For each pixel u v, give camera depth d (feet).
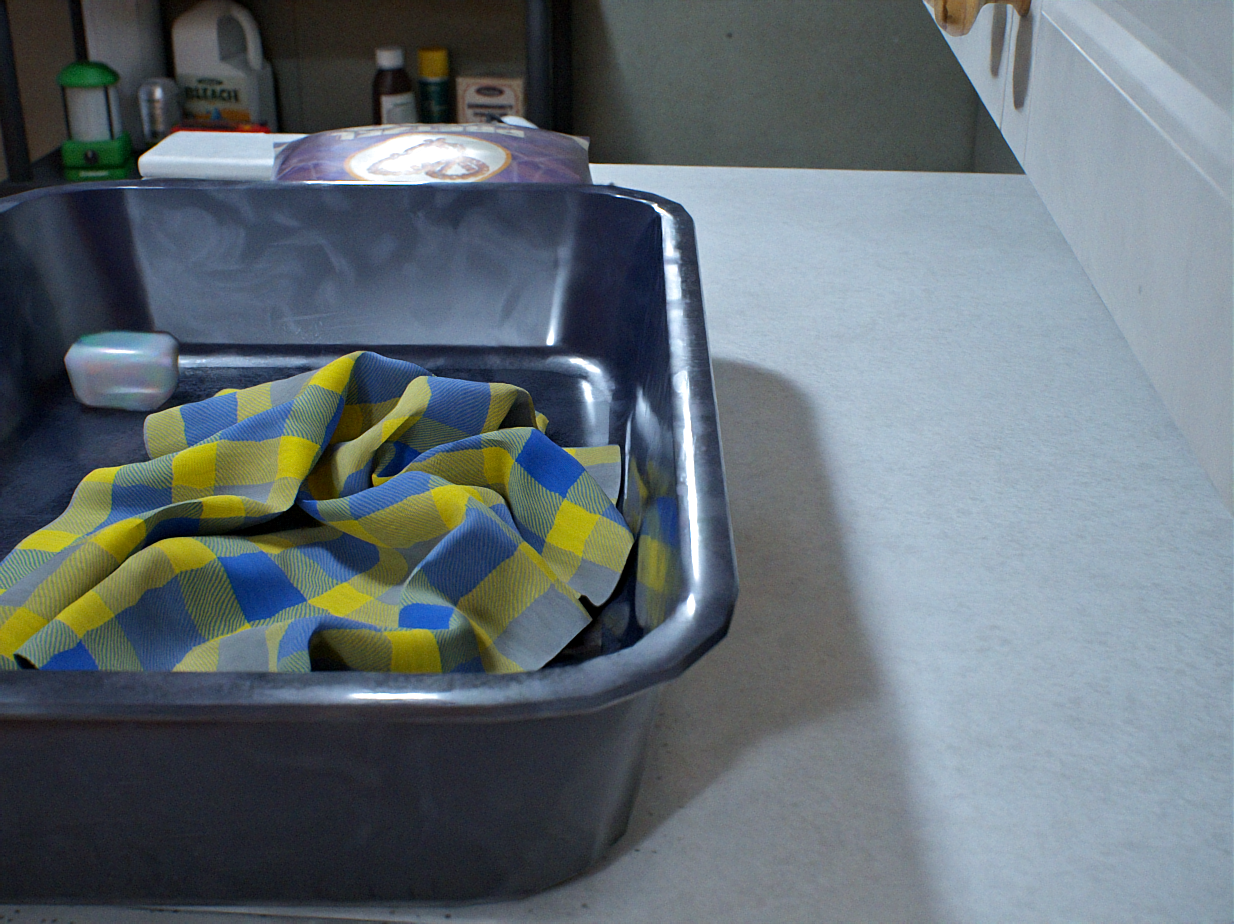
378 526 1.647
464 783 1.135
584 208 2.198
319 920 1.221
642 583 1.526
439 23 9.146
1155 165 1.247
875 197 3.089
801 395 2.178
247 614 1.588
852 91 9.132
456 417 1.775
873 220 2.946
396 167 2.577
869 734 1.449
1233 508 1.024
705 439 1.438
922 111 9.149
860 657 1.568
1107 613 1.649
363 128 2.847
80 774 1.132
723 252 2.762
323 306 2.240
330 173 2.576
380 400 1.861
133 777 1.133
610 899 1.244
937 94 9.104
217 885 1.195
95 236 2.203
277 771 1.129
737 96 9.192
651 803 1.354
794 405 2.146
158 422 1.917
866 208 3.018
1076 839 1.314
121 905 1.221
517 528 1.731
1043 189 1.702
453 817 1.154
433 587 1.523
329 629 1.360
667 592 1.286
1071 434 2.064
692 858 1.289
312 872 1.187
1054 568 1.736
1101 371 2.266
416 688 1.065
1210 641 1.600
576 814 1.187
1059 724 1.465
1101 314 2.484
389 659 1.381
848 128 9.221
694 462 1.393
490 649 1.513
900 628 1.619
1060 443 2.038
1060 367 2.279
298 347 2.252
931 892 1.254
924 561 1.749
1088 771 1.400
